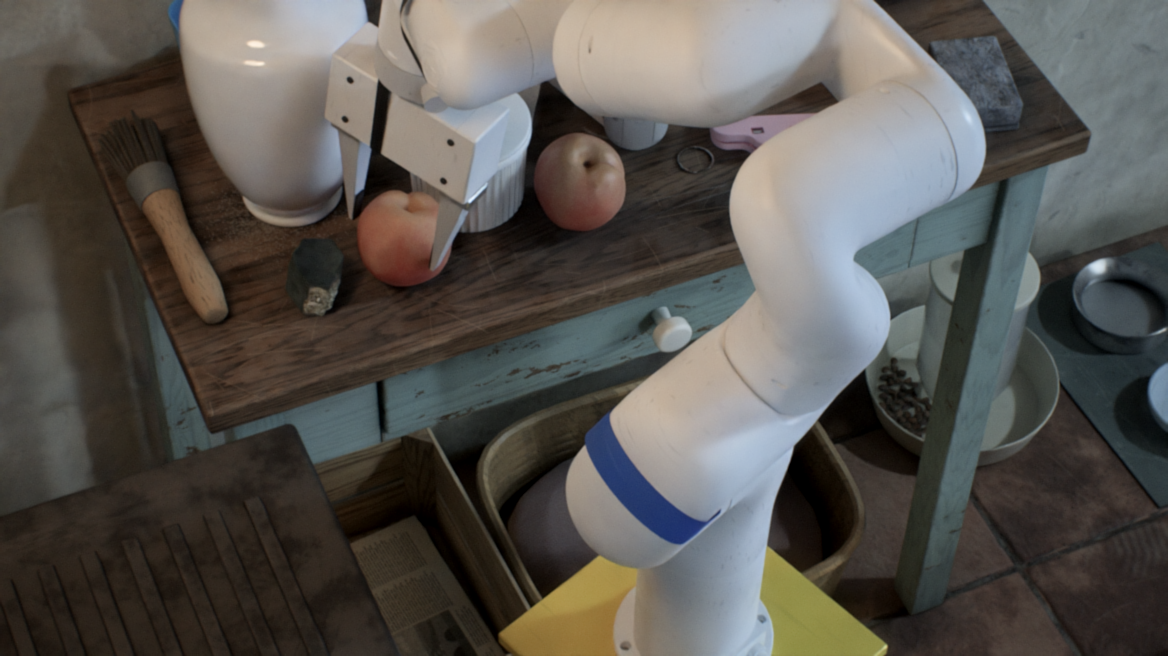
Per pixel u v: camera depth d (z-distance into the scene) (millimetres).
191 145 2074
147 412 2517
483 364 2018
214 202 2029
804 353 1422
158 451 2572
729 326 1518
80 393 2450
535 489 2734
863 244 1391
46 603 1506
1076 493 2808
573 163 1964
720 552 1682
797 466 2778
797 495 2735
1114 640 2674
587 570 1893
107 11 2098
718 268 2017
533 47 1638
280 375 1904
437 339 1932
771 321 1416
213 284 1931
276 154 1894
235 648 1486
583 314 1985
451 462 2817
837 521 2707
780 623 1863
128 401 2491
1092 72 2786
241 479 1573
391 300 1959
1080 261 3054
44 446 2488
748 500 1660
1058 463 2837
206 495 1564
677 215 2028
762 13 1421
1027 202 2177
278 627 1497
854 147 1370
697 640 1767
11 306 2316
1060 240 3021
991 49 2125
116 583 1516
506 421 2802
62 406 2454
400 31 1701
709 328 2129
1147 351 2951
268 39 1829
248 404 1887
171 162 2060
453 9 1628
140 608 1504
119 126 2020
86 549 1533
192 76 1870
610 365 2107
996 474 2825
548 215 1990
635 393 1504
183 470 1577
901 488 2809
